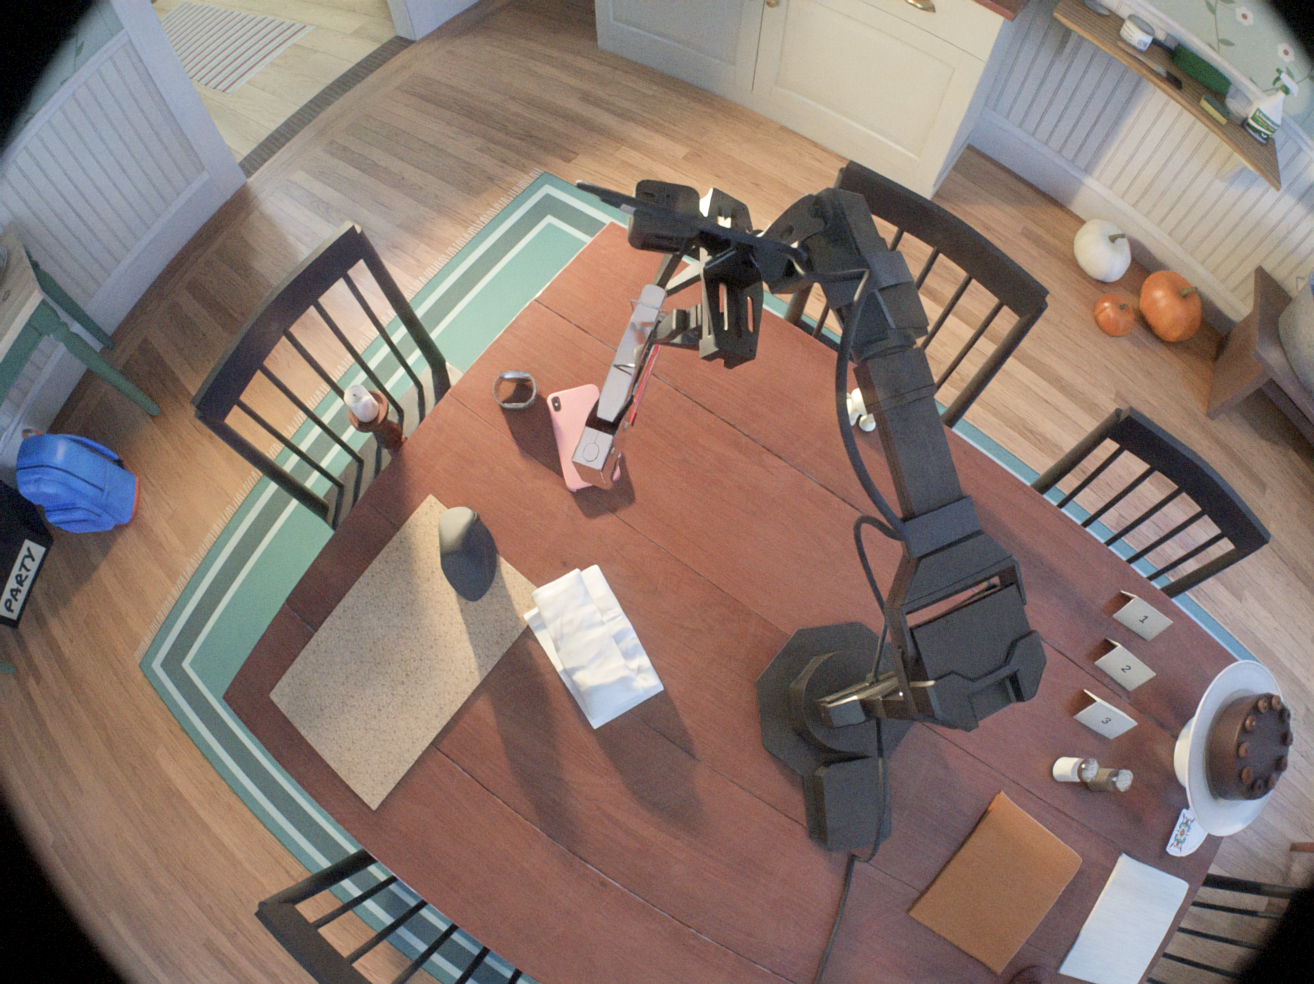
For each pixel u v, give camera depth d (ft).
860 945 2.368
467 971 2.548
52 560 5.111
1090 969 2.223
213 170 6.261
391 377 5.908
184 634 4.989
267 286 6.290
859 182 3.255
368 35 7.937
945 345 6.215
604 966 2.321
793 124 7.044
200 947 3.911
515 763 2.627
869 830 2.403
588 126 7.076
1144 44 4.133
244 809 4.514
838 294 1.465
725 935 2.391
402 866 2.430
